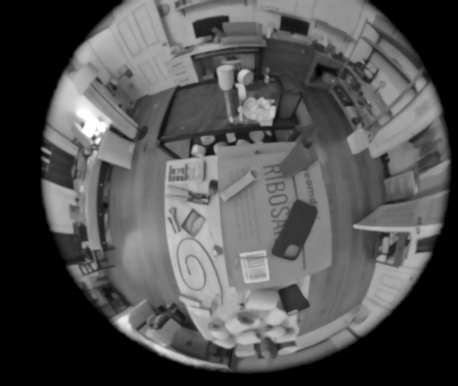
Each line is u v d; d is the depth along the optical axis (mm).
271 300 231
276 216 263
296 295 235
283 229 243
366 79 731
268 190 282
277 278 209
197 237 380
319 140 1326
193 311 225
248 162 302
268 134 828
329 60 1019
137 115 1560
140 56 805
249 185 286
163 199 1129
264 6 546
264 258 226
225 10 609
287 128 438
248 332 172
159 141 408
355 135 1156
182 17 546
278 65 1385
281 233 240
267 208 269
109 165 1220
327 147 1298
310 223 243
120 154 1048
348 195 1106
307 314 576
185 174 443
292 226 244
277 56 1222
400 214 417
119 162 1040
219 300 283
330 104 1553
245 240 246
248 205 271
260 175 292
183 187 437
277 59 1254
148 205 1101
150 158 1285
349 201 1083
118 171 1236
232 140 761
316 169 294
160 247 951
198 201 405
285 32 999
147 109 1600
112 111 829
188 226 387
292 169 227
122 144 1083
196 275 325
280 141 1318
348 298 531
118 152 1012
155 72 1265
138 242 936
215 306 257
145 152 1316
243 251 237
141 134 1391
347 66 913
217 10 588
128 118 1205
